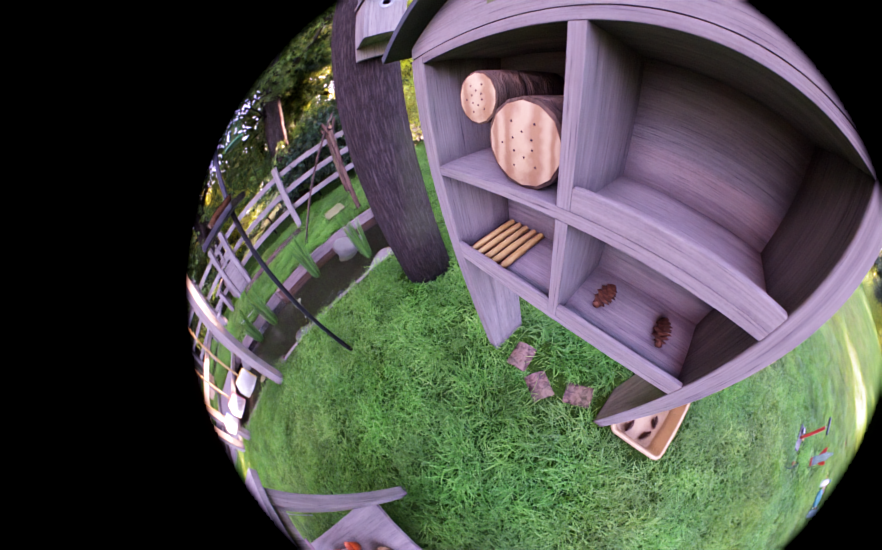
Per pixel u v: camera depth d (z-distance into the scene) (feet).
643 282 1.412
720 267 0.496
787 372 2.606
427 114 0.827
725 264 0.490
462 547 1.294
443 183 1.194
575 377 3.015
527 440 2.362
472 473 2.115
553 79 0.744
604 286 1.366
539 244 1.726
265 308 3.096
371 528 0.840
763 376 2.683
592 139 0.606
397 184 2.426
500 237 1.697
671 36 0.196
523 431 2.521
